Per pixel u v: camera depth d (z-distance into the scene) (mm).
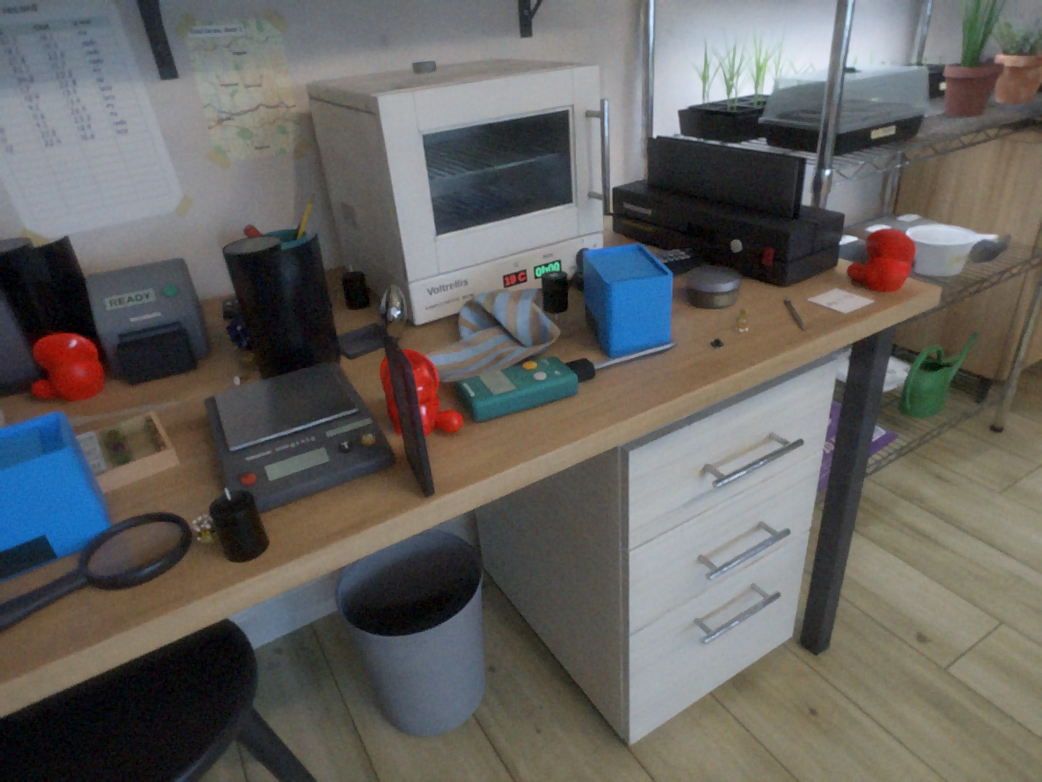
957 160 1819
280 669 1387
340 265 1228
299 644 1438
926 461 1807
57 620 528
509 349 835
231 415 708
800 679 1279
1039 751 1132
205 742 761
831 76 1026
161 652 879
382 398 788
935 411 1729
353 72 1114
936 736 1167
